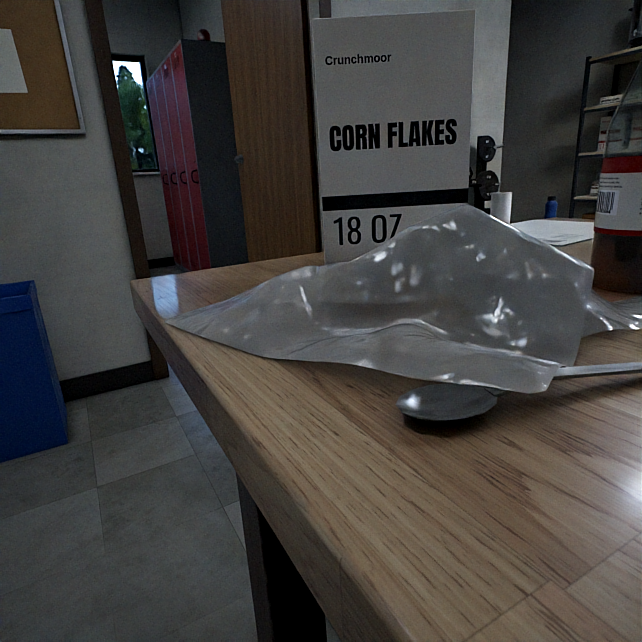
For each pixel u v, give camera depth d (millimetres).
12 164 1689
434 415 231
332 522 170
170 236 4833
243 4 2657
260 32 2565
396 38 542
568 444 208
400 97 562
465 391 248
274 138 2685
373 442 218
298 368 307
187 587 1036
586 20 4219
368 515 172
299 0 2203
